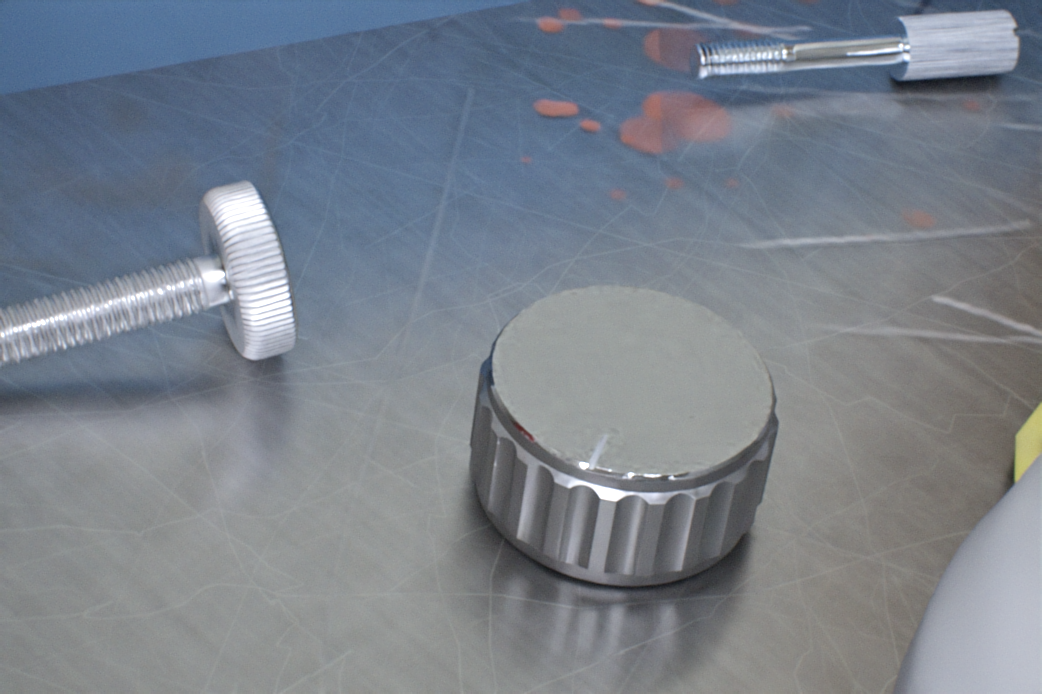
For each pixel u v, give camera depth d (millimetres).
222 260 415
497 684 385
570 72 486
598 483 389
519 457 392
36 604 386
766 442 399
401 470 412
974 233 467
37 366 420
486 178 463
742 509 402
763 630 398
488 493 402
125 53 470
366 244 448
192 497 404
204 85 472
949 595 380
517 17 496
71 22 462
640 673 389
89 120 462
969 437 431
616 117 478
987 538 377
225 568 395
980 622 365
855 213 467
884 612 403
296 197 454
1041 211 473
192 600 390
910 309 451
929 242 464
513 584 399
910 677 380
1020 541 365
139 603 388
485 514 408
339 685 382
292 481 408
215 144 461
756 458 397
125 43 469
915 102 491
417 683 384
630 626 395
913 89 493
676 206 463
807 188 470
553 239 454
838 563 409
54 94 466
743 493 399
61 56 465
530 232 454
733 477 394
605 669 389
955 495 422
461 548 403
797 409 431
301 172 459
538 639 392
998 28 491
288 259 443
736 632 397
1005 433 433
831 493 419
